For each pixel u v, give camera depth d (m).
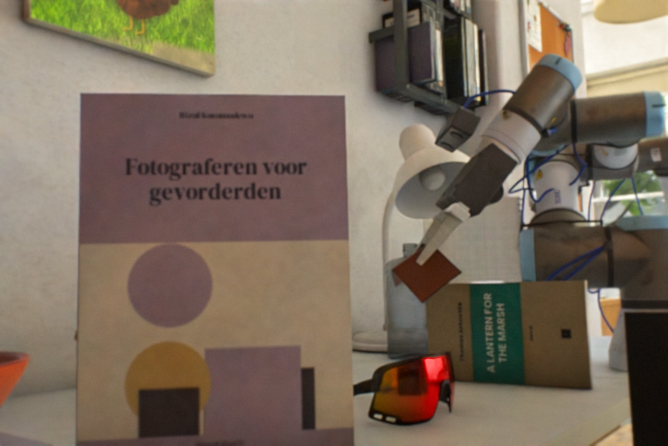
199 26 1.034
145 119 0.493
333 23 1.351
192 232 0.489
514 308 0.780
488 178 0.780
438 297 0.833
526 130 0.817
